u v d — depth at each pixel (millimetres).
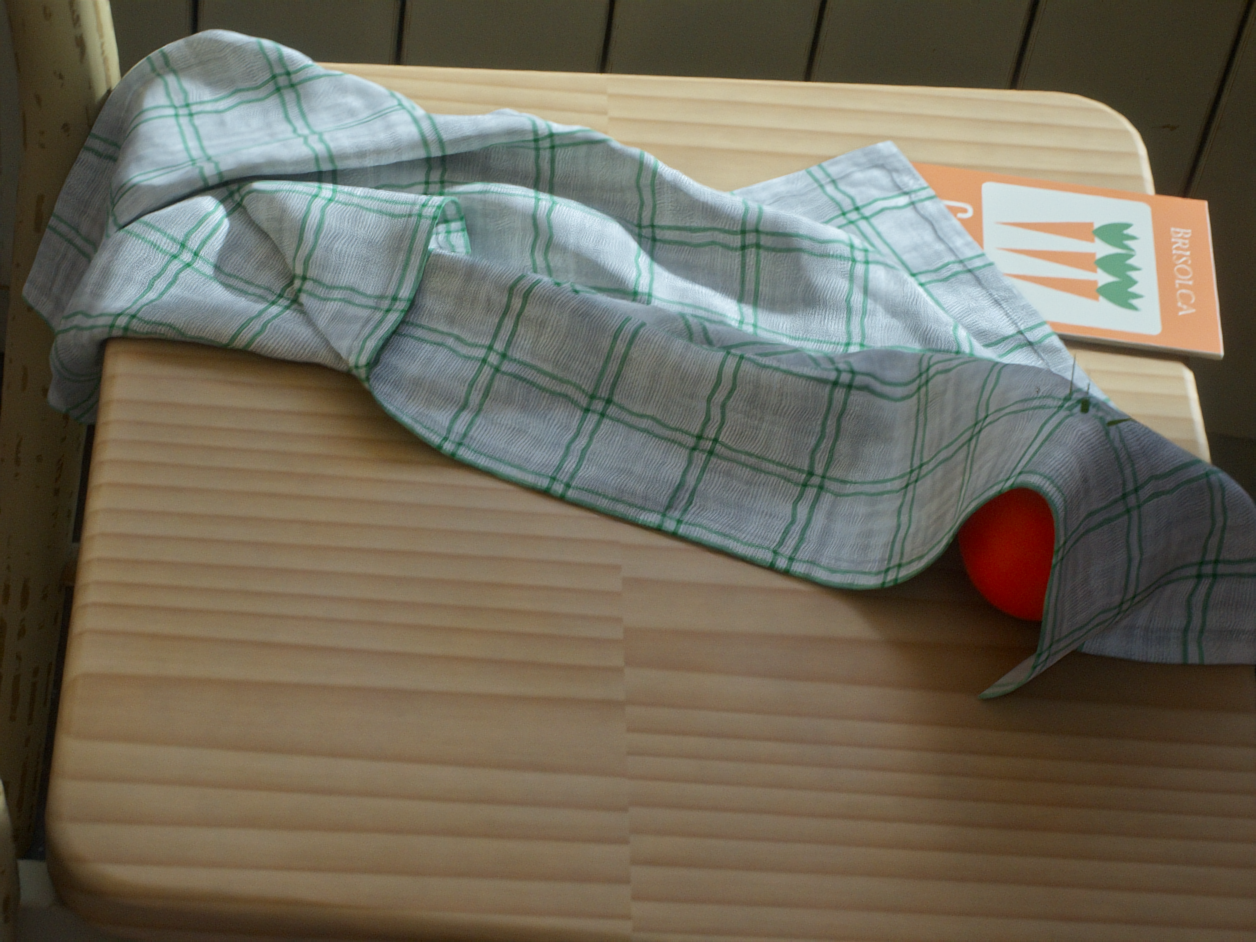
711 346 1001
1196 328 1052
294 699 898
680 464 981
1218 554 944
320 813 872
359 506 953
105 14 1054
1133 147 1119
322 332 988
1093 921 880
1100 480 897
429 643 919
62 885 860
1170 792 916
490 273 998
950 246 1063
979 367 957
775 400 979
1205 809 913
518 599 935
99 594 916
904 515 957
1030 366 942
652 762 899
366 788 880
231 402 976
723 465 983
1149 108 1426
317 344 986
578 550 952
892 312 1030
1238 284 1501
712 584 949
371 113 1055
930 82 1420
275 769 880
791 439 984
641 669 923
